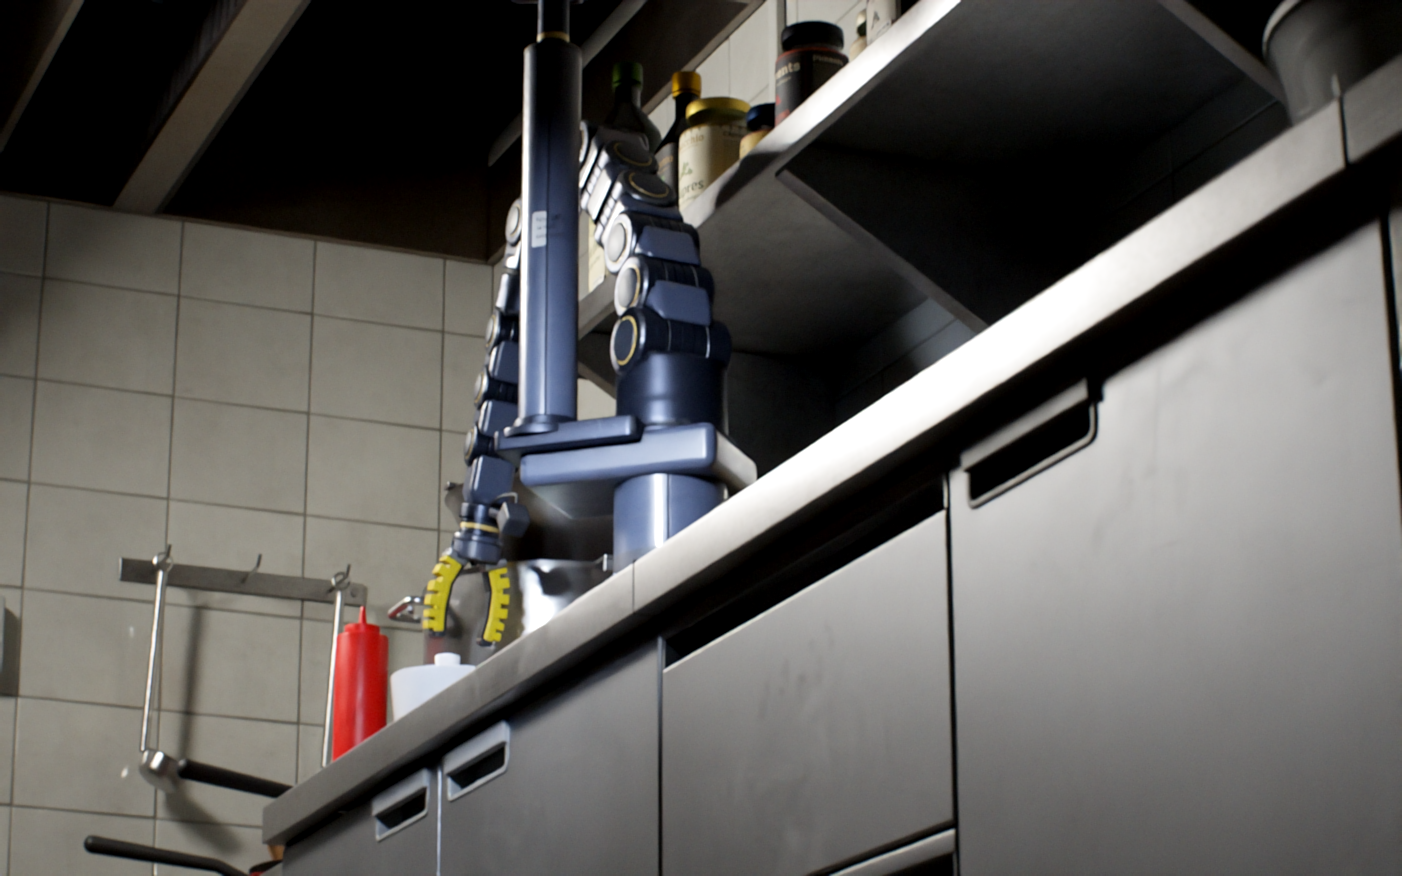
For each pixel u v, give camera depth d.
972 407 1.924
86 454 4.399
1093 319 1.787
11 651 4.272
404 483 4.584
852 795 2.052
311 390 4.567
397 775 2.960
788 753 2.153
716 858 2.245
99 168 4.509
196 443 4.471
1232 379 1.682
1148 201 2.951
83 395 4.422
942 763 1.941
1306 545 1.597
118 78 4.561
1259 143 2.778
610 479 2.705
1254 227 1.642
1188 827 1.668
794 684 2.157
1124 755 1.739
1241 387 1.673
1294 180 1.607
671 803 2.334
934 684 1.964
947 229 2.993
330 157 4.664
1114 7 2.676
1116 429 1.792
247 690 4.396
